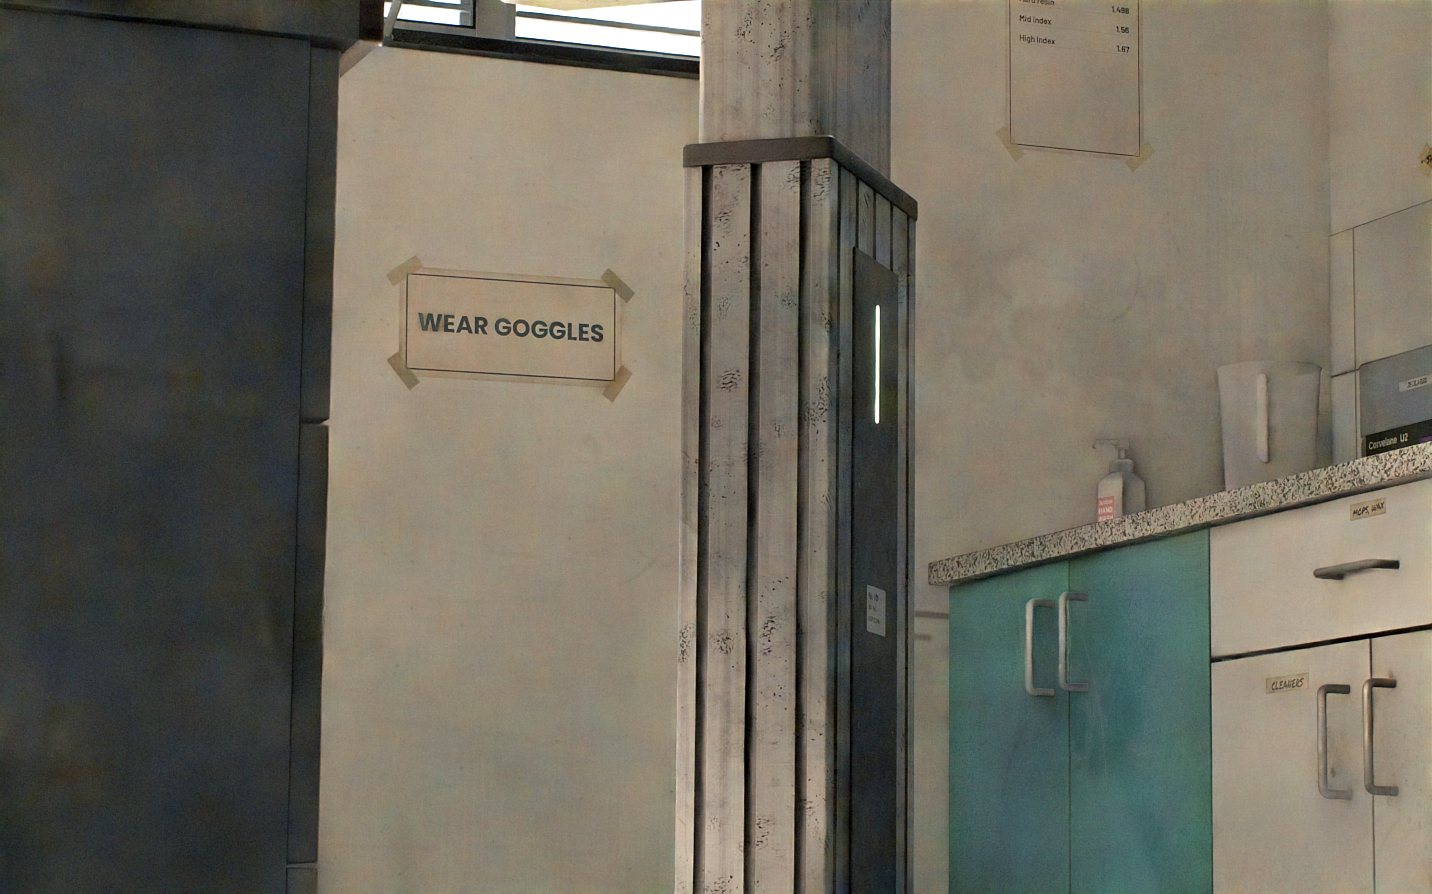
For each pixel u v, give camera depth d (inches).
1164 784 162.09
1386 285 191.19
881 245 100.21
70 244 75.41
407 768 174.31
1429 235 187.54
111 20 76.39
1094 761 168.65
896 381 100.83
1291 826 151.41
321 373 77.09
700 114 97.82
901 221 102.28
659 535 180.70
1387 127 192.62
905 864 100.41
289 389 76.70
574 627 178.40
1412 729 143.12
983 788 179.73
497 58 181.13
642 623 179.73
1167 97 194.84
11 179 75.14
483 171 179.93
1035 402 189.41
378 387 176.40
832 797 93.79
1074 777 170.47
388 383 176.62
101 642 74.50
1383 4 193.83
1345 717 147.93
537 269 180.27
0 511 74.11
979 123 190.45
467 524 177.11
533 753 176.73
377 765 173.79
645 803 178.49
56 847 73.59
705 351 96.34
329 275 77.45
